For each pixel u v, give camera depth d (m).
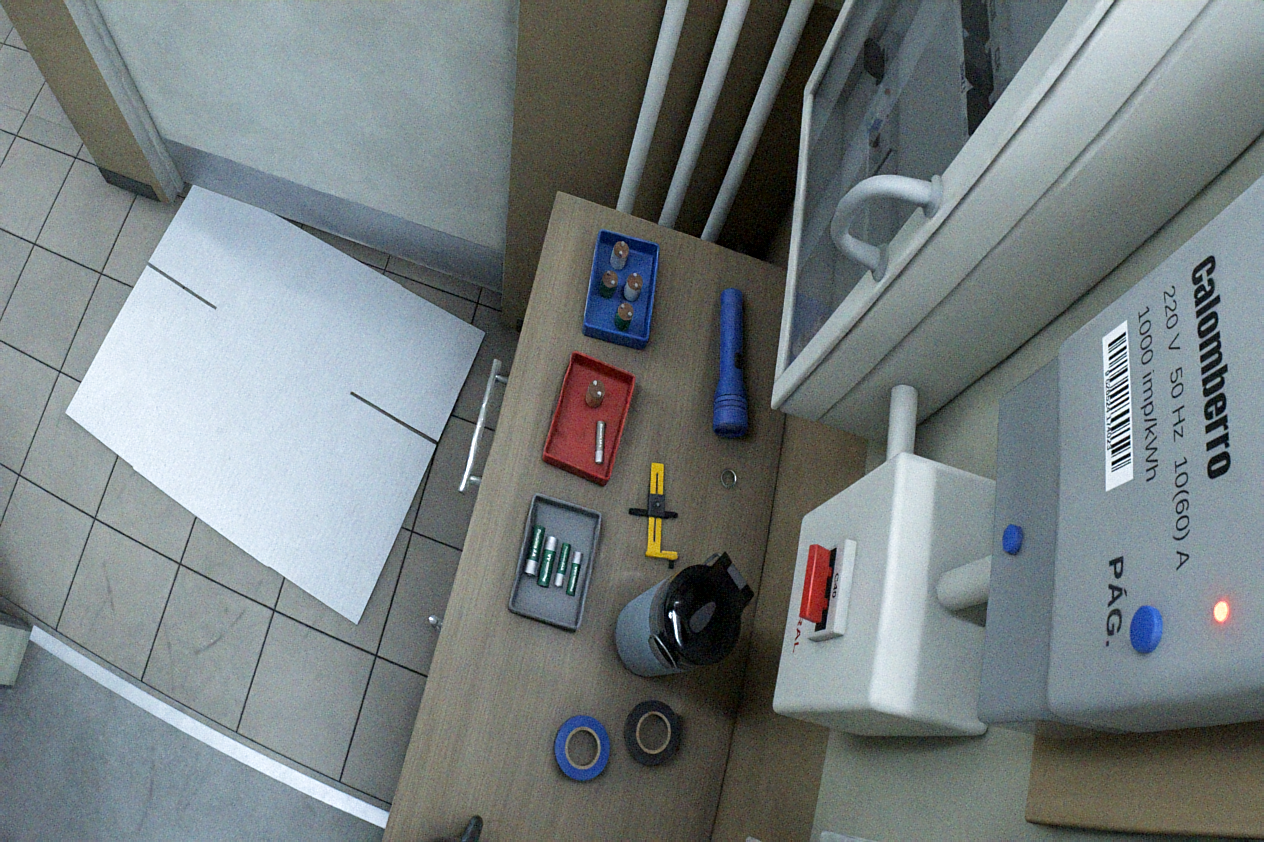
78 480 1.780
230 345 1.912
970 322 0.450
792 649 0.525
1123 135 0.295
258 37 1.451
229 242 2.021
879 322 0.487
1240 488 0.178
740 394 0.939
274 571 1.709
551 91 1.196
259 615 1.670
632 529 0.920
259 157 1.828
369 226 1.912
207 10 1.434
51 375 1.883
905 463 0.435
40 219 2.060
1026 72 0.311
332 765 1.546
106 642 1.634
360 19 1.316
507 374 1.890
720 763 0.811
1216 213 0.284
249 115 1.691
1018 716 0.274
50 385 1.873
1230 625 0.168
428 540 1.739
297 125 1.657
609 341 1.008
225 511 1.754
